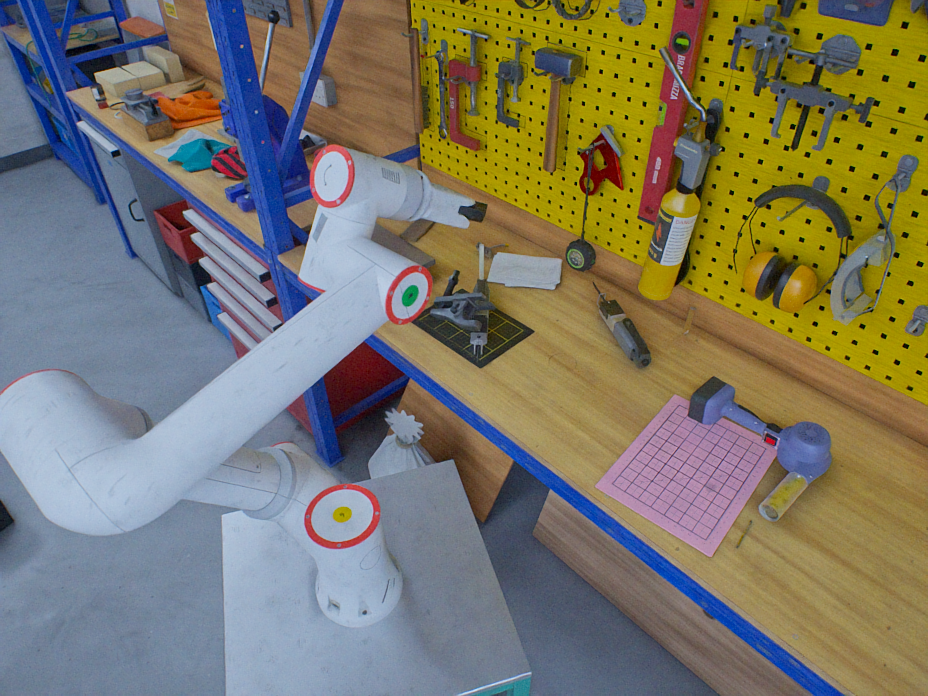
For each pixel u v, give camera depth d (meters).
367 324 0.773
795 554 1.024
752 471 1.151
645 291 1.394
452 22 1.588
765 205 1.146
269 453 1.018
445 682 0.986
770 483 1.133
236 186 2.005
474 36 1.520
